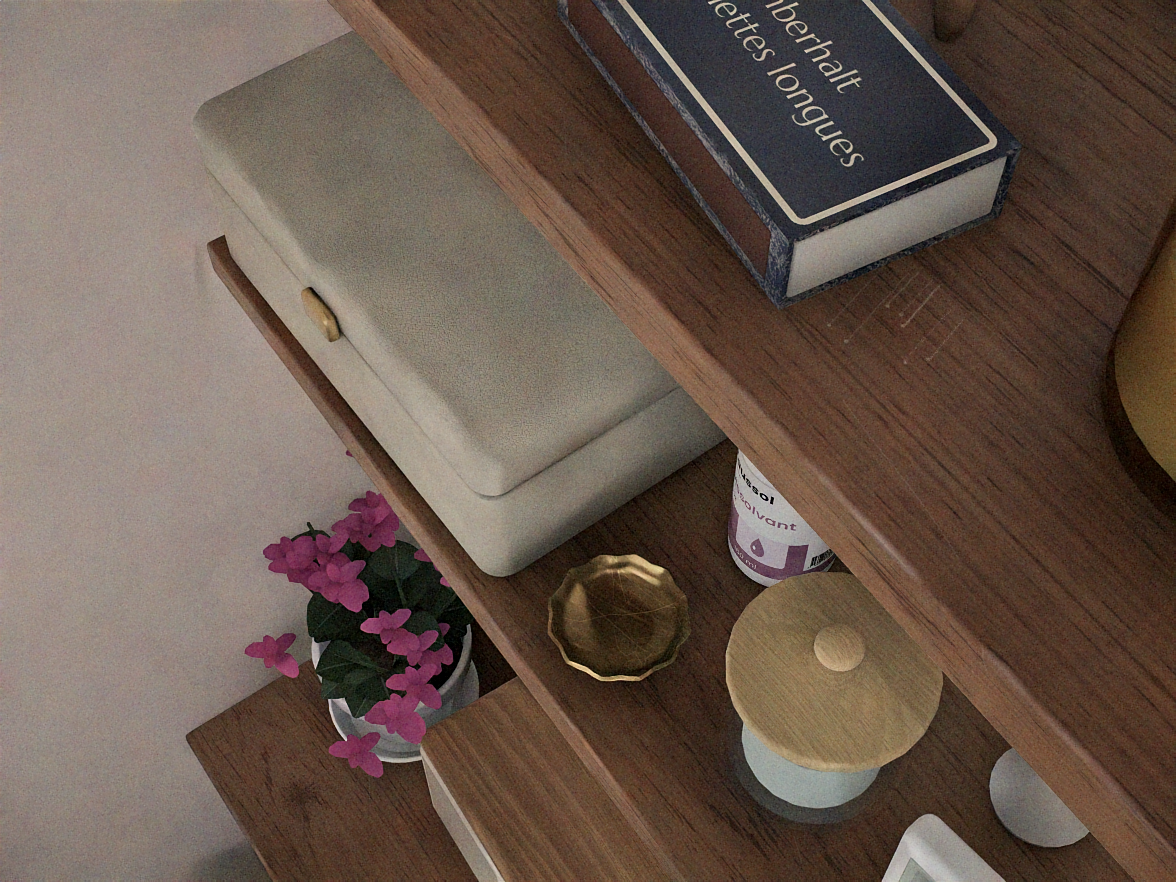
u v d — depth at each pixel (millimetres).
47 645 1129
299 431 1133
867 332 357
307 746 1247
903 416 344
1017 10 417
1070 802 313
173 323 972
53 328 913
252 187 681
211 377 1031
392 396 655
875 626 585
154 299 947
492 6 418
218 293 978
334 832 1208
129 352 967
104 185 861
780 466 349
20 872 1334
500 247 659
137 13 795
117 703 1240
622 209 378
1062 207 378
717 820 624
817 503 343
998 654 312
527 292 646
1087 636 314
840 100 365
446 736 1108
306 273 669
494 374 622
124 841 1409
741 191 353
